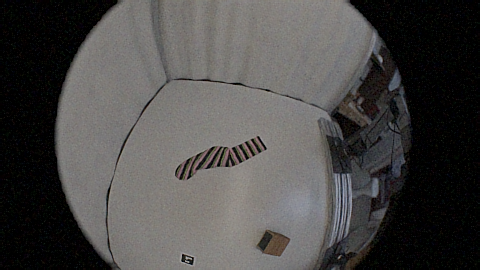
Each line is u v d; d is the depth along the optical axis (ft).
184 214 0.862
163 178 1.016
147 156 1.110
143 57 1.051
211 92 1.748
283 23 0.821
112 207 0.637
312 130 1.538
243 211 0.938
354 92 2.175
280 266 0.556
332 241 0.550
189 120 1.425
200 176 1.083
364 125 2.057
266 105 1.695
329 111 1.791
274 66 1.494
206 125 1.405
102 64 0.382
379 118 0.425
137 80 1.151
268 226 0.859
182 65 1.694
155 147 1.183
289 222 0.873
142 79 1.234
